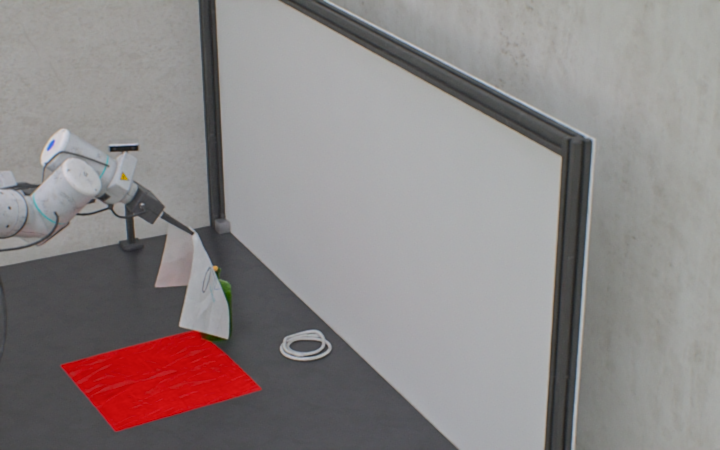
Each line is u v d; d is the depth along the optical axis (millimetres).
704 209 2563
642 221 2743
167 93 4261
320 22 3362
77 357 3617
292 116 3732
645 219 2732
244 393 3446
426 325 3247
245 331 3747
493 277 2923
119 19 4106
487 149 2846
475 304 3015
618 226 2819
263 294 3950
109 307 3878
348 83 3380
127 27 4126
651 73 2630
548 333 2768
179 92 4277
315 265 3784
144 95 4229
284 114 3780
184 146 4352
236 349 3655
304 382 3497
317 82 3543
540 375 2826
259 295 3945
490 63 3153
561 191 2556
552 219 2676
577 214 2564
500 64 3114
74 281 4029
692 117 2545
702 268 2600
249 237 4209
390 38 3107
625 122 2733
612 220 2835
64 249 4297
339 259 3630
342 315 3682
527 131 2622
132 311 3855
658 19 2581
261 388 3470
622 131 2747
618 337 2893
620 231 2816
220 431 3288
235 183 4230
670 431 2789
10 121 4070
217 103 4210
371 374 3533
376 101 3261
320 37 3475
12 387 3477
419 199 3159
